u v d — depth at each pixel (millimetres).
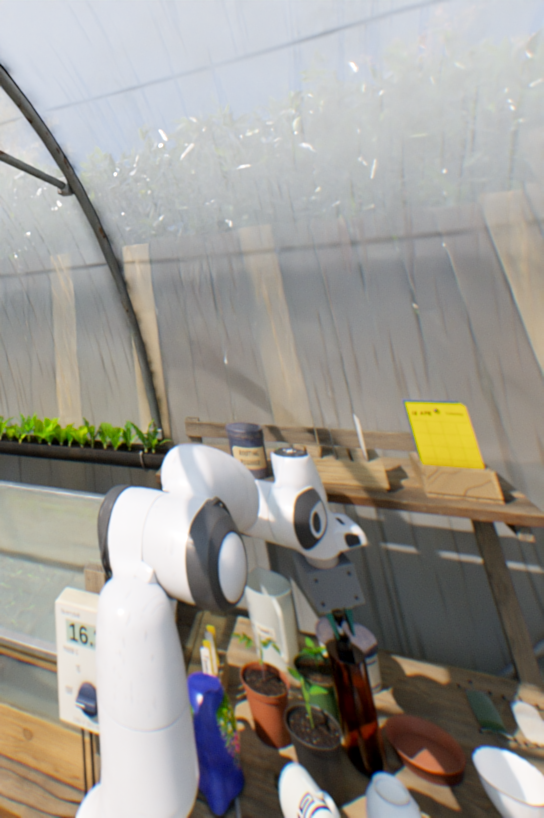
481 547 1017
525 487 1253
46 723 839
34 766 829
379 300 1215
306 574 853
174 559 557
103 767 504
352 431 1164
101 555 619
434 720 878
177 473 673
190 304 1430
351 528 870
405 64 883
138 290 1482
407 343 1217
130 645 507
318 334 1302
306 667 925
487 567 1005
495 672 1091
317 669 917
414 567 1201
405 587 1199
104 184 2977
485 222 1468
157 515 602
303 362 1336
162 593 553
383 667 1009
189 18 866
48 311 1649
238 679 1000
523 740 830
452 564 1171
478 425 1176
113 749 489
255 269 1306
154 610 527
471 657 1207
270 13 840
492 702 909
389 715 894
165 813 459
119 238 1408
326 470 975
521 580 1111
